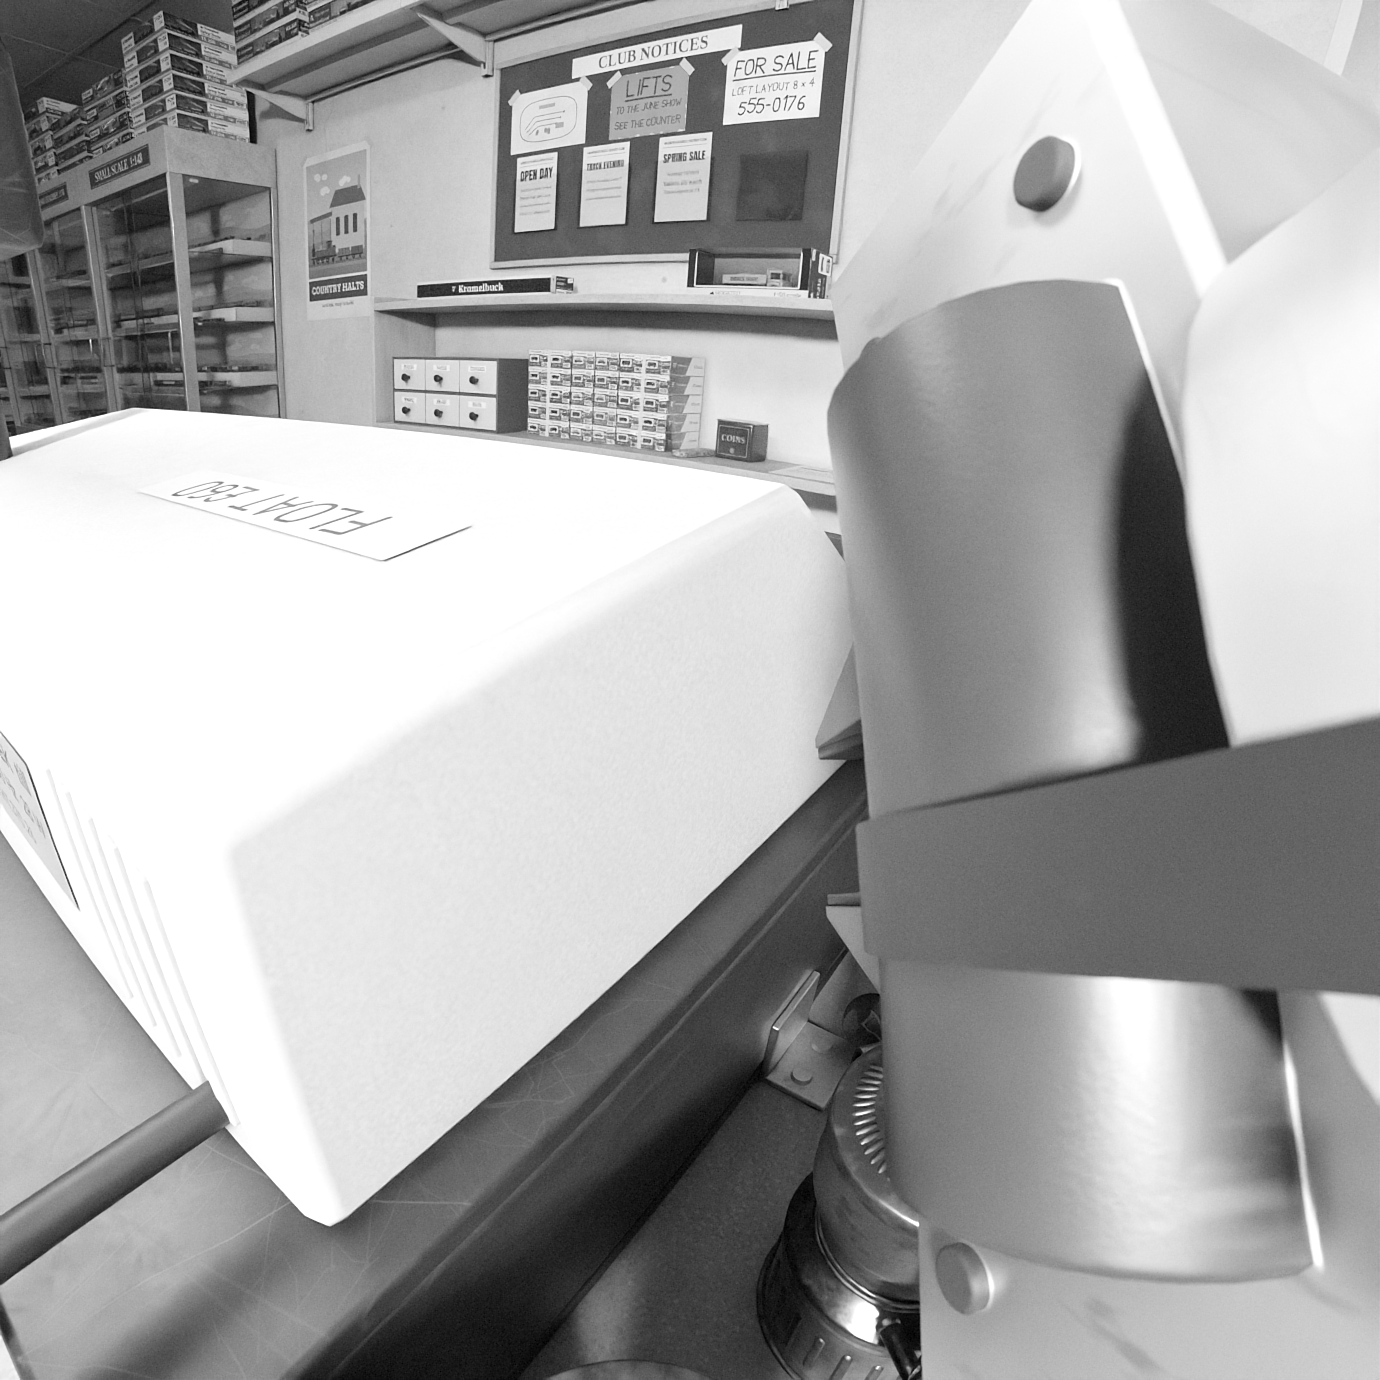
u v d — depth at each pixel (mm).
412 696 95
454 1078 122
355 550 137
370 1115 106
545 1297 158
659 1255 196
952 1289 57
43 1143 114
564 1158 140
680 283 1768
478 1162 124
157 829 76
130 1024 140
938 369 52
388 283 2332
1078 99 51
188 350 2466
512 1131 130
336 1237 107
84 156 2631
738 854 201
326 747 85
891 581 54
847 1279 151
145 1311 93
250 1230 106
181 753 82
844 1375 155
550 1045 150
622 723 133
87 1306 93
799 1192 178
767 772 200
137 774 81
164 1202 108
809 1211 170
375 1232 109
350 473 191
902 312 77
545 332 2029
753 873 208
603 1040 152
